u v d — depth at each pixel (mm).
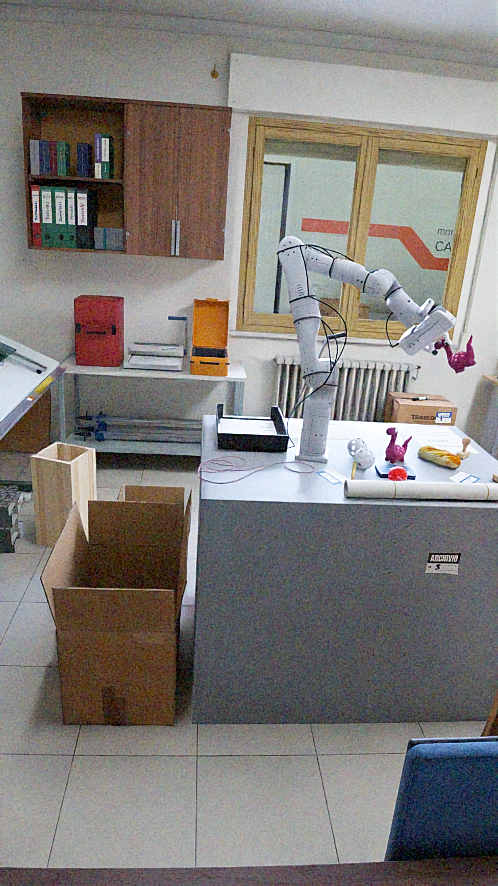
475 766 863
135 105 3189
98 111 3488
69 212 3400
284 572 1766
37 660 2199
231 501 1665
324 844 1595
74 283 3861
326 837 1615
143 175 3325
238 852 1559
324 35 3394
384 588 1813
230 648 1859
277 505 1680
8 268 3796
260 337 4079
